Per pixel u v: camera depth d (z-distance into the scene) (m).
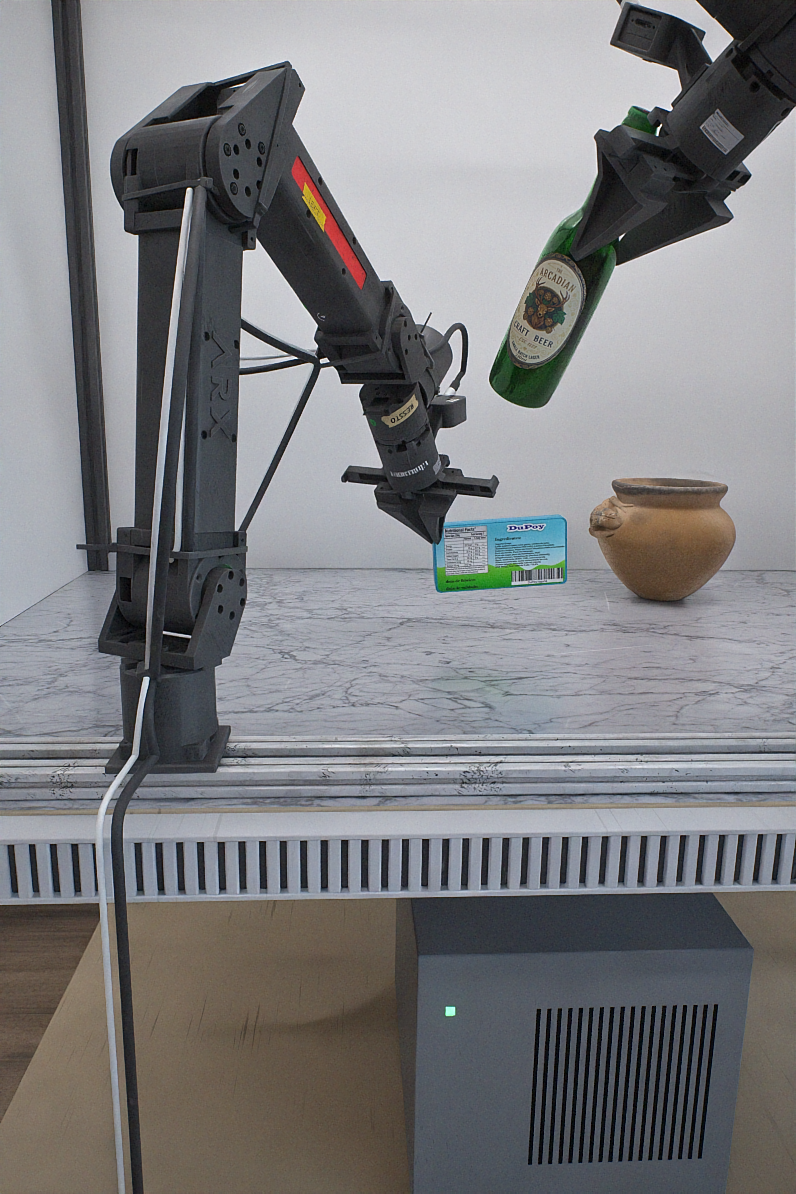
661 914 0.850
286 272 0.666
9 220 0.987
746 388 1.309
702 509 1.082
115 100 1.175
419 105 1.198
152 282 0.530
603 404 1.302
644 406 1.306
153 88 1.175
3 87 0.969
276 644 0.912
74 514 1.221
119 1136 0.524
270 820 0.536
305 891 0.530
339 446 1.293
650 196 0.543
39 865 0.514
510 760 0.576
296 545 1.322
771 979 1.202
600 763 0.572
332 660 0.859
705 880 0.542
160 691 0.537
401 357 0.746
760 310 1.285
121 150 0.528
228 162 0.503
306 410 1.279
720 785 0.575
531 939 0.807
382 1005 1.138
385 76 1.188
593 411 1.304
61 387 1.165
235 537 0.576
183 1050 1.054
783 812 0.557
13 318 1.000
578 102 1.209
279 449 0.761
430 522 0.883
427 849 0.530
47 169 1.109
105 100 1.175
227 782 0.558
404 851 0.529
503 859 0.534
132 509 1.296
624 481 1.178
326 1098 0.985
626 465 1.324
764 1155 0.919
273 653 0.880
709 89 0.528
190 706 0.547
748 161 1.239
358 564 1.334
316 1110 0.968
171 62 1.169
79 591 1.147
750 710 0.736
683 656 0.893
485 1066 0.809
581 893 0.538
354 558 1.332
